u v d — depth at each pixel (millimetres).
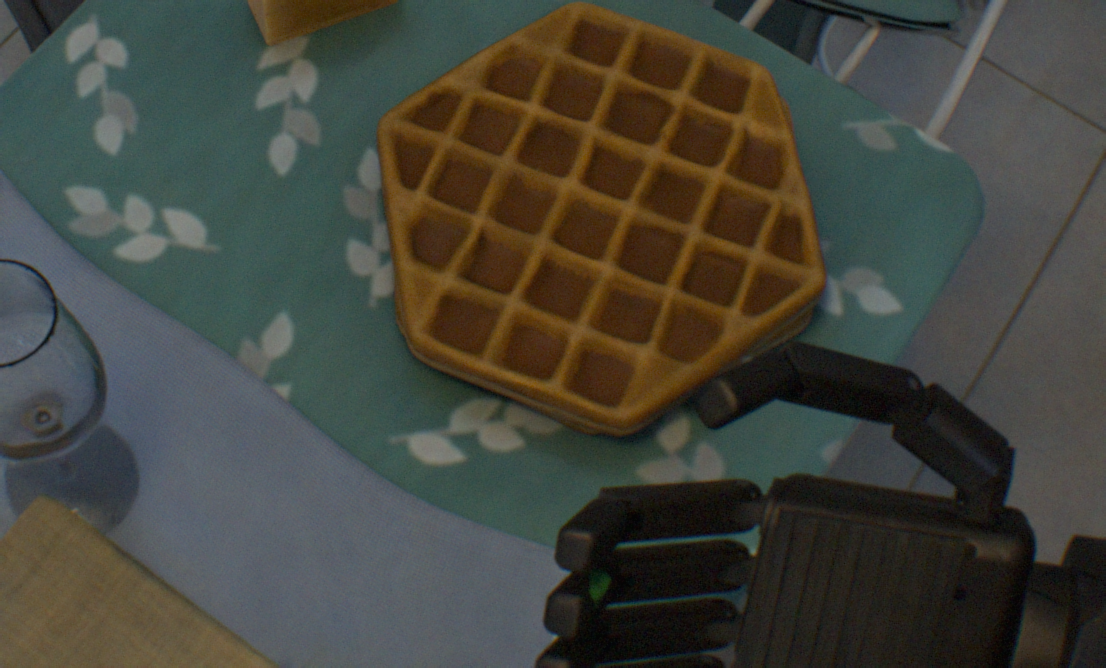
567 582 500
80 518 691
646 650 528
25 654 663
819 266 725
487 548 695
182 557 692
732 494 533
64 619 672
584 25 797
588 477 713
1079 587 487
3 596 676
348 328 750
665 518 523
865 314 752
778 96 770
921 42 1905
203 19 835
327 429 724
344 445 720
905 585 513
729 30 833
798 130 803
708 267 732
